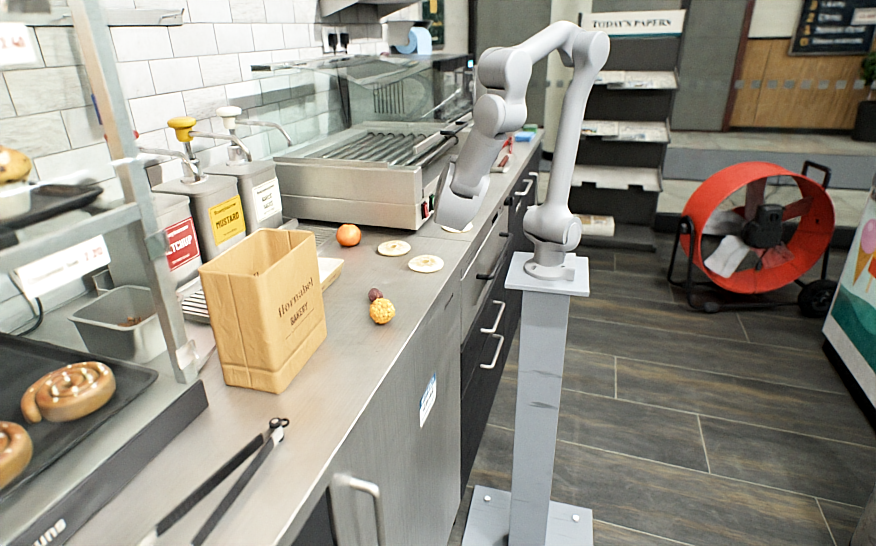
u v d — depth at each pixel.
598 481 1.693
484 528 1.534
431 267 1.066
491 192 1.564
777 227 2.444
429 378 1.034
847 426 1.885
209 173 1.155
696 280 2.981
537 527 1.349
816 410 1.967
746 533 1.506
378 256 1.145
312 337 0.796
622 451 1.808
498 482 1.702
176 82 1.187
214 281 0.663
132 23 1.055
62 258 0.479
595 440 1.860
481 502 1.618
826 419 1.921
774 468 1.719
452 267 1.080
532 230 1.060
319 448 0.621
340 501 0.680
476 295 1.401
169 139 1.187
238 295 0.662
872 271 1.951
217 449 0.625
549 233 1.024
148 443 0.602
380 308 0.857
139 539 0.516
